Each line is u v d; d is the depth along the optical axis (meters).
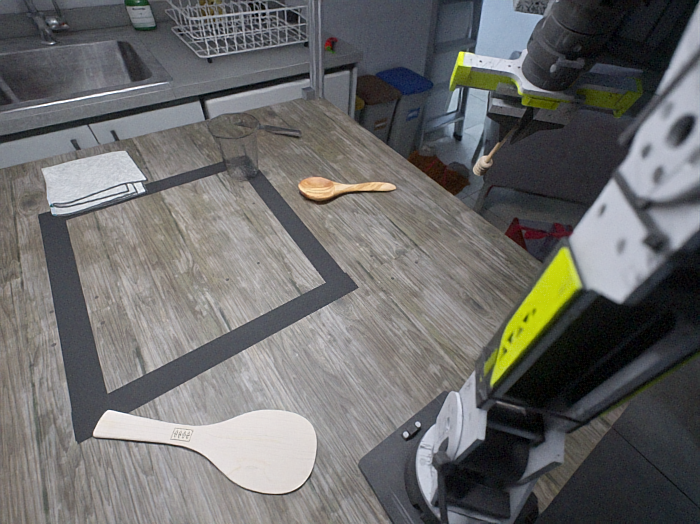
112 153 0.709
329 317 0.502
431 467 0.315
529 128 0.393
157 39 1.147
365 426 0.407
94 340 0.456
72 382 0.418
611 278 0.131
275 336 0.477
